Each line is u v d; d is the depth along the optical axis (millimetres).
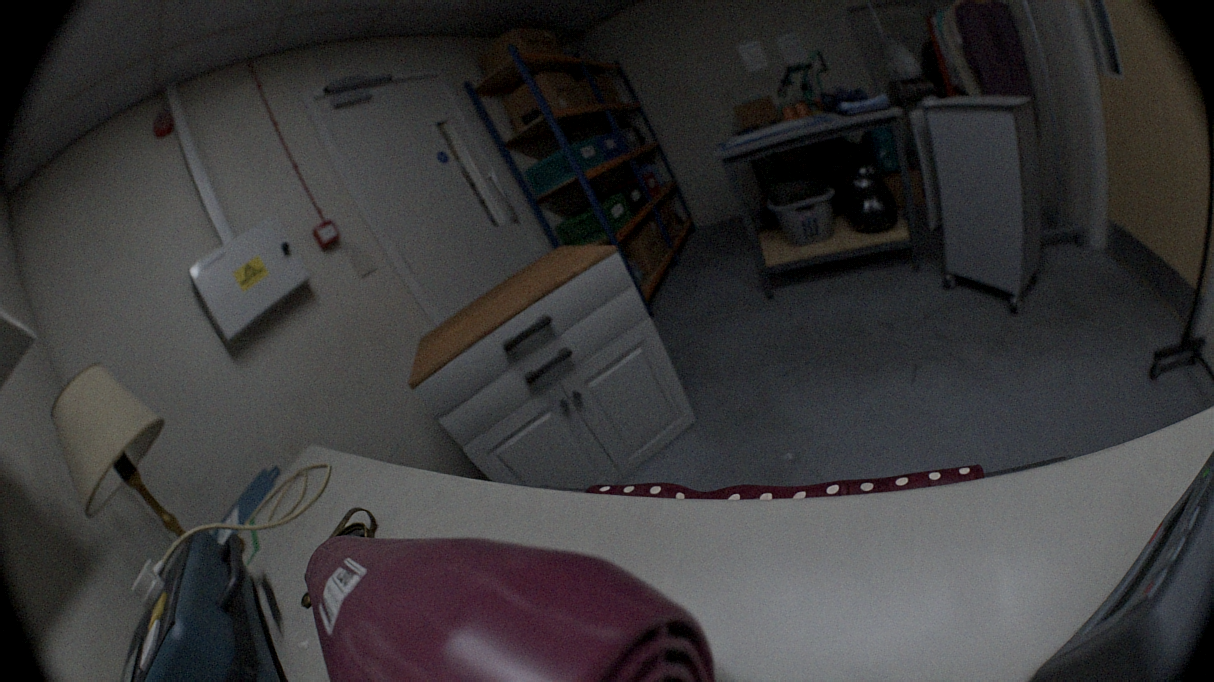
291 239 1030
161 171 495
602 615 51
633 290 1196
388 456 1319
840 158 1809
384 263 1400
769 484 1081
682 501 147
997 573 57
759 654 83
